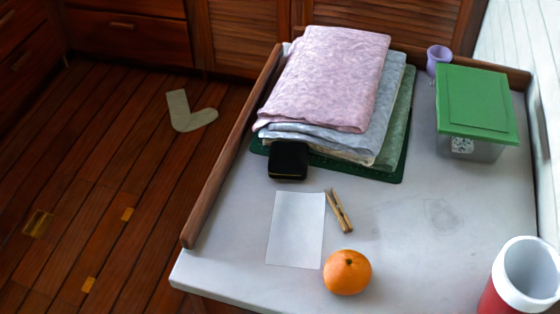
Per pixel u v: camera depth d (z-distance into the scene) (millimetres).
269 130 702
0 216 1680
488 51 1241
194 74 2223
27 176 1823
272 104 720
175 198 1747
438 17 1430
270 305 561
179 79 2213
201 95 2142
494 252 604
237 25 1855
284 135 690
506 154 723
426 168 705
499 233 624
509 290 445
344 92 720
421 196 670
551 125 660
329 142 677
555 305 509
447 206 657
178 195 1757
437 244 615
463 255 603
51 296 1466
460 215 646
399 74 782
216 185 654
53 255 1573
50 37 2058
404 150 726
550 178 626
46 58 2066
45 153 1902
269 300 566
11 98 1893
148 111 2067
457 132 656
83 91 2170
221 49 1981
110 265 1554
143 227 1660
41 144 1938
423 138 747
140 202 1735
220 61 2024
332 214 651
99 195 1755
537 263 493
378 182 688
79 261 1561
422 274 586
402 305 558
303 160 670
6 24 1758
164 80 2212
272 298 568
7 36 1782
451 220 641
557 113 642
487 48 1261
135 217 1689
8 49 1807
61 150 1913
